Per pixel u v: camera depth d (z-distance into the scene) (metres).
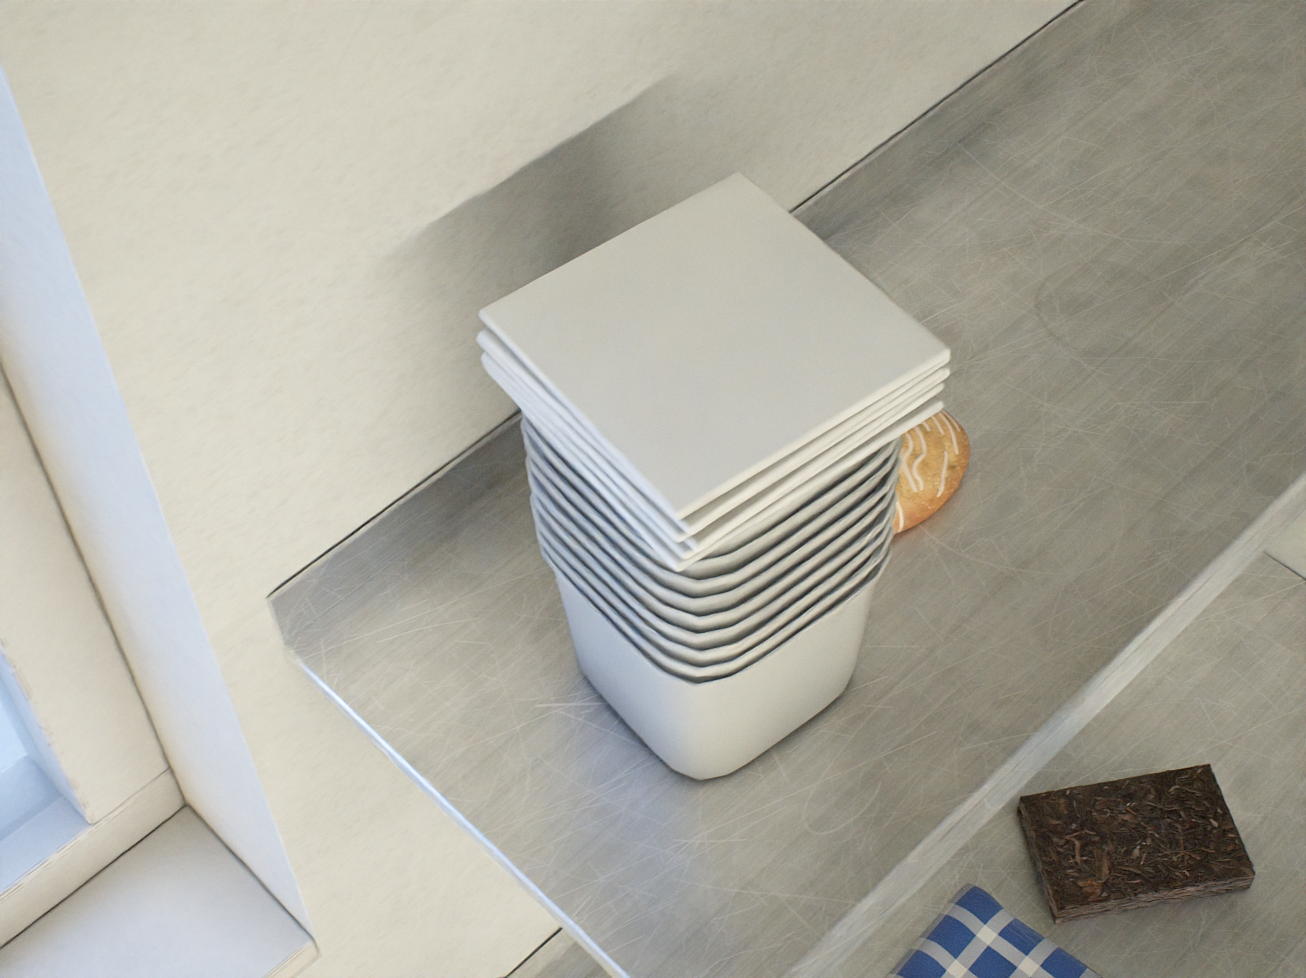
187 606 0.830
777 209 0.731
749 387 0.674
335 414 0.813
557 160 0.825
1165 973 1.294
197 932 1.060
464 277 0.824
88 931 1.065
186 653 0.886
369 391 0.820
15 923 1.061
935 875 1.350
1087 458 0.912
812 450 0.662
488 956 1.224
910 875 0.799
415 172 0.765
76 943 1.060
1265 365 0.943
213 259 0.712
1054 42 1.077
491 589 0.884
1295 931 1.307
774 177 0.956
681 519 0.645
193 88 0.660
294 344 0.770
